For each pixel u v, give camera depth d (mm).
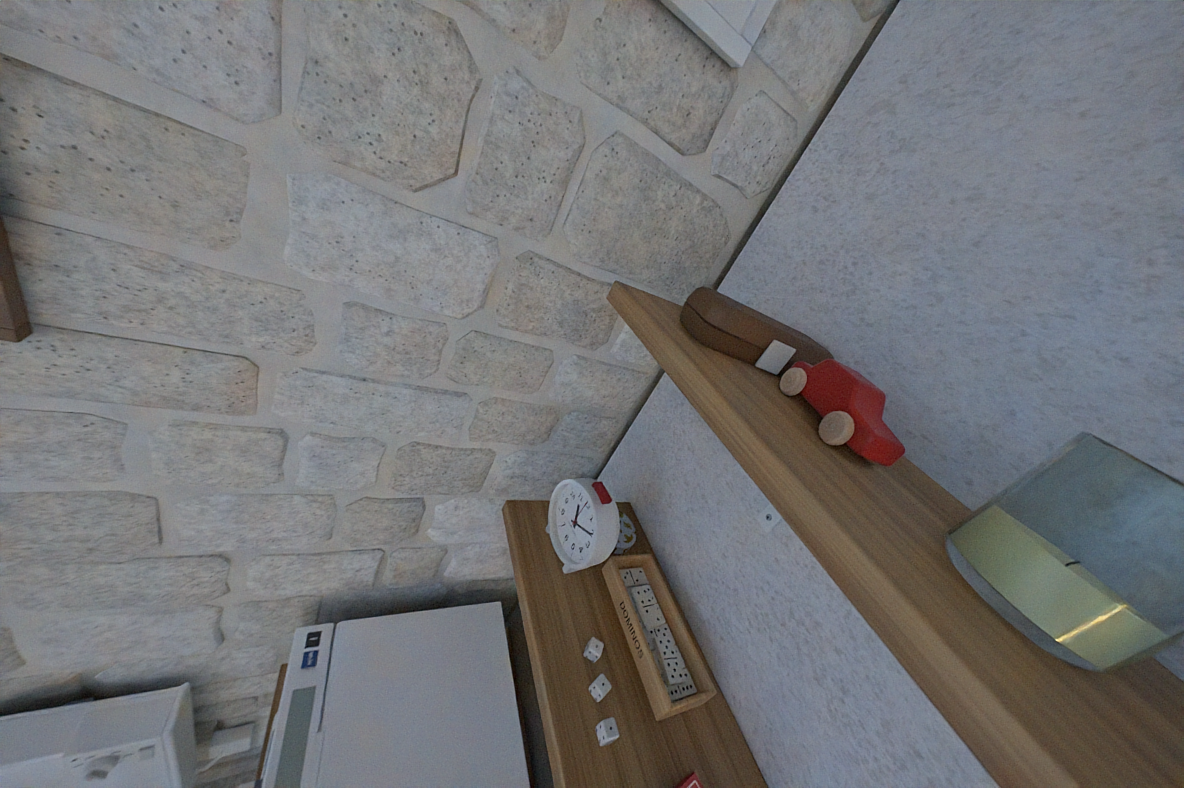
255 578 630
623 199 452
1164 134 261
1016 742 130
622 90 391
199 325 389
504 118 370
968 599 184
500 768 621
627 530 586
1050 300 293
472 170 390
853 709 355
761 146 474
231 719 862
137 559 535
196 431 452
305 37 304
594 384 615
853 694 357
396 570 729
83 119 286
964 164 350
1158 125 264
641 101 402
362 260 400
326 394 477
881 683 341
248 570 616
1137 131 271
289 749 548
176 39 275
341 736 571
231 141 324
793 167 533
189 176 323
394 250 402
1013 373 303
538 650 409
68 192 306
